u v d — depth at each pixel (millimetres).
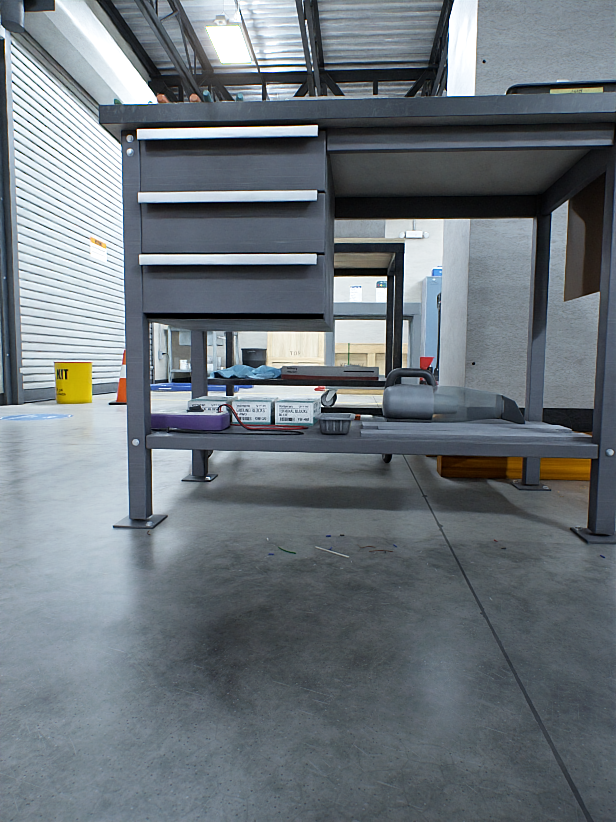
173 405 4309
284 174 1078
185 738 504
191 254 1076
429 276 8771
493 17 1828
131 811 422
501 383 1929
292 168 1076
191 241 1102
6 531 1106
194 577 880
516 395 1929
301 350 9401
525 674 614
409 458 2007
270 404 1360
